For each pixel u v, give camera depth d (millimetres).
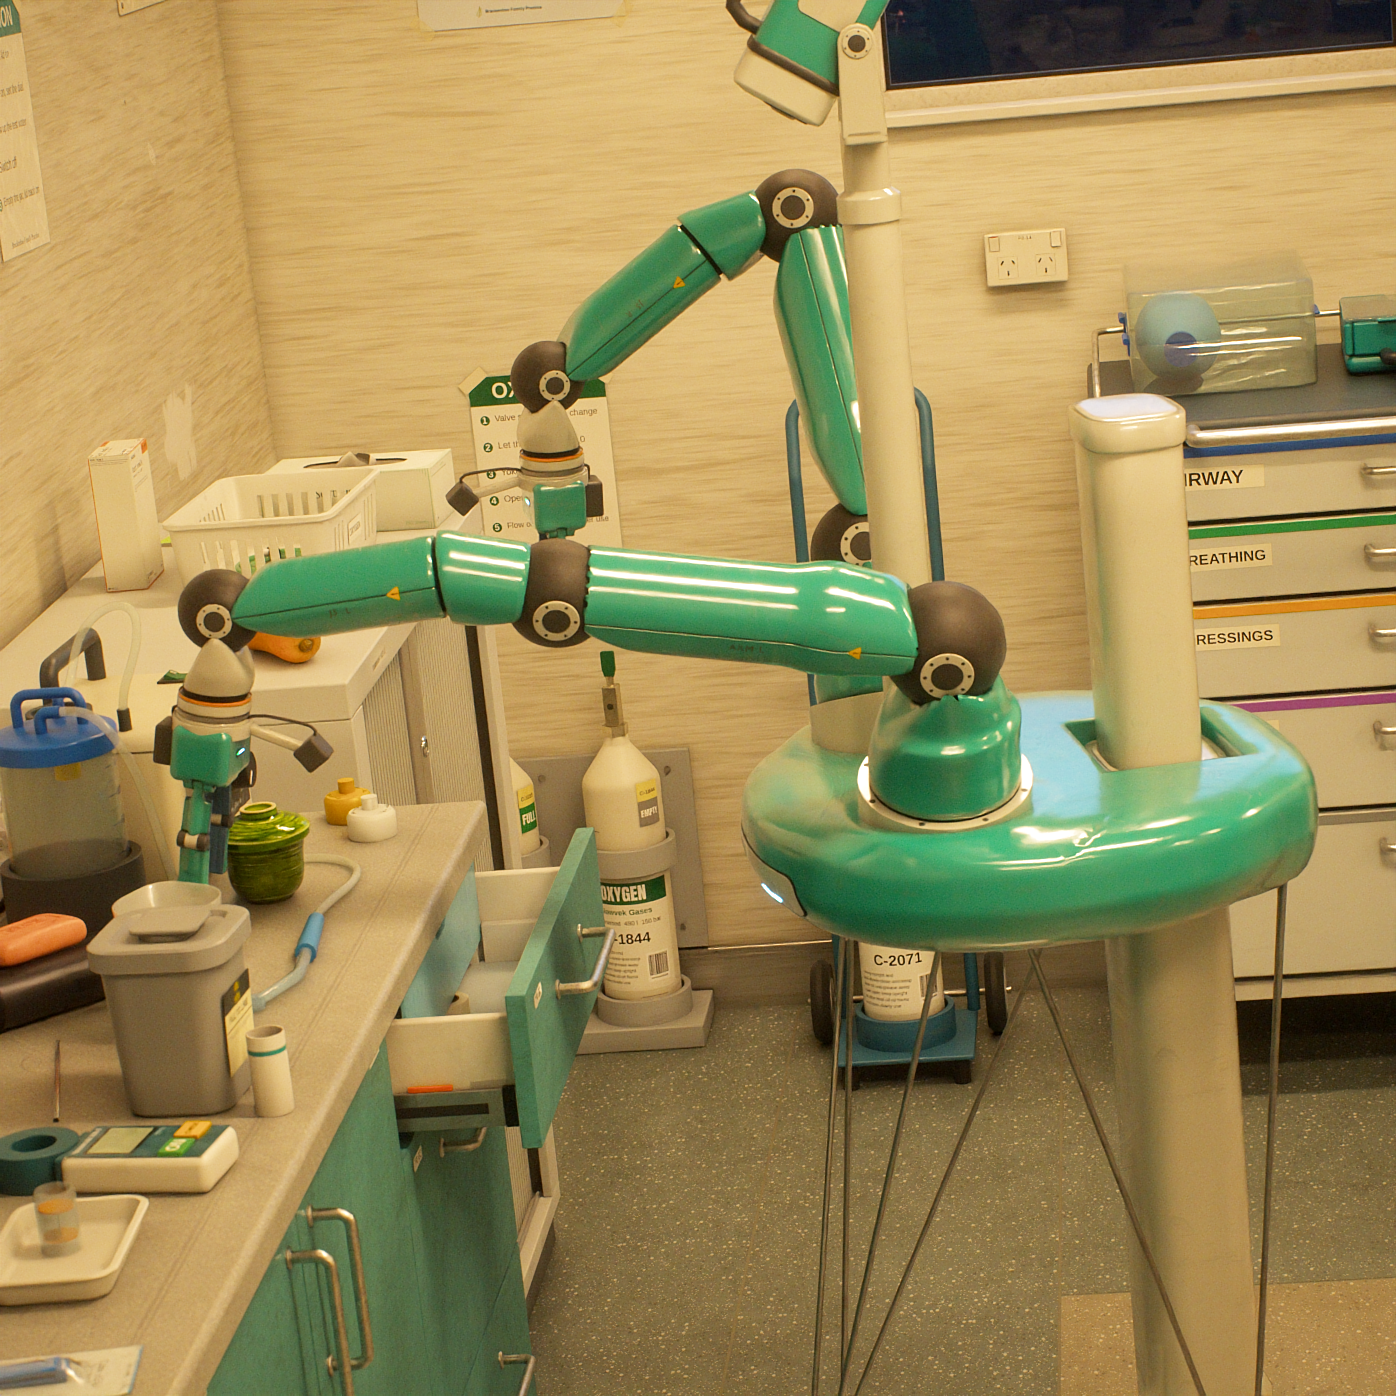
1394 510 5360
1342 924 5130
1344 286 5440
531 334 5548
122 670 3997
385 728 4165
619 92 5441
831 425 3622
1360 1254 4698
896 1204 4992
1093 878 3272
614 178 5476
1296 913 5130
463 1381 3532
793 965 5777
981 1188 5018
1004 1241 4840
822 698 3619
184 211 5173
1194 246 5440
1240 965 5156
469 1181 3631
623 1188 5135
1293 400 5023
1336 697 5042
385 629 4073
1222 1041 3543
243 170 5513
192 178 5231
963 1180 5050
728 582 3211
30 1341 2559
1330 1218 4814
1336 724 5053
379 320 5559
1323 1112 5166
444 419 5593
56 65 4588
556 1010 3436
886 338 3377
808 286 3633
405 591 3190
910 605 3246
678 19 5406
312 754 3249
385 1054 3282
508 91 5453
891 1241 4874
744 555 5616
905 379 3395
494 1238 3743
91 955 2920
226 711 3234
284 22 5450
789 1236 4921
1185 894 3303
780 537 5604
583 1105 5458
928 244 5468
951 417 5535
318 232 5530
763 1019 5743
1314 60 5394
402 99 5467
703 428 5568
